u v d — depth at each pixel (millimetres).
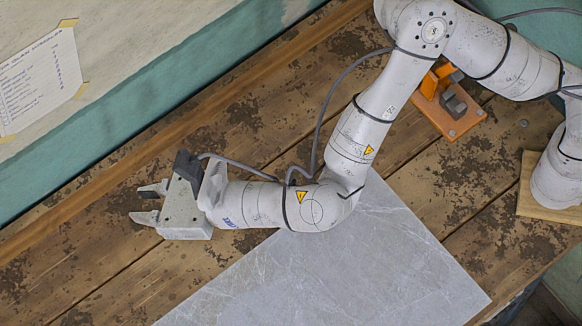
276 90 2343
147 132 2201
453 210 2258
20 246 2175
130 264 2206
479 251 2229
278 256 2211
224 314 2166
